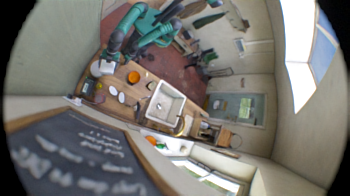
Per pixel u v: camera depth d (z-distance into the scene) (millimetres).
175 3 416
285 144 594
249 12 715
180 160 854
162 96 1325
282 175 210
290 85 610
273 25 566
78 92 480
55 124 91
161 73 2020
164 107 1362
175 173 240
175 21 419
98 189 62
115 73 695
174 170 260
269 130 1358
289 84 642
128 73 777
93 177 77
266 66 1569
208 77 3241
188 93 2641
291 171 224
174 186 168
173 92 1247
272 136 1250
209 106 2919
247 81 2198
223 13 986
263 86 1774
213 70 2909
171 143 833
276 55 1024
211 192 163
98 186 67
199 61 2555
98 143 186
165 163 294
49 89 138
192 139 1483
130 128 605
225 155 831
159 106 1302
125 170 148
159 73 1986
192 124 1430
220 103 2523
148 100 944
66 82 287
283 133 771
